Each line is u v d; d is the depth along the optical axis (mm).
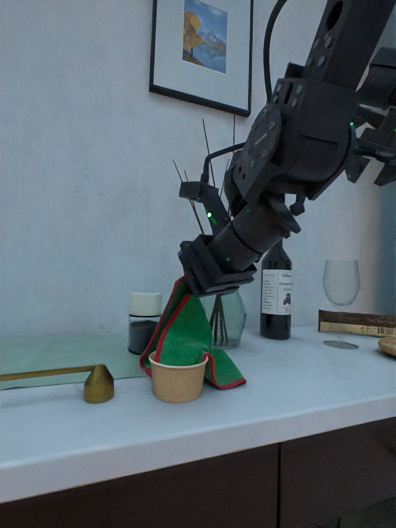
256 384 335
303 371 387
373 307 894
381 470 333
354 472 318
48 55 585
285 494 283
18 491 185
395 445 343
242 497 266
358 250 881
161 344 338
